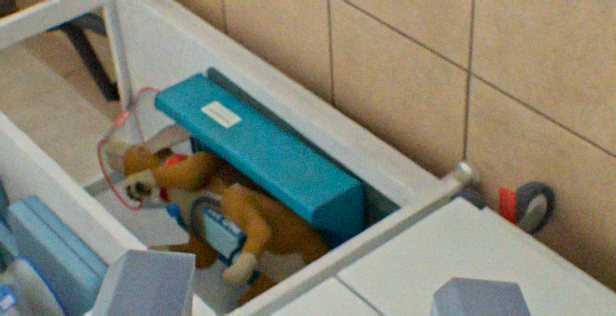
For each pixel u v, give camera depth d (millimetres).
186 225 2021
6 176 1841
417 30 1596
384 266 1371
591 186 1452
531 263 1362
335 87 1840
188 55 1941
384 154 1661
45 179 1671
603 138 1394
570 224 1521
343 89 1823
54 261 1645
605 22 1304
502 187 1469
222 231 1770
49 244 1649
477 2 1466
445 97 1615
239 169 1732
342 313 1315
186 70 1975
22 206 1718
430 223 1425
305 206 1622
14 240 1854
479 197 1471
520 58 1449
